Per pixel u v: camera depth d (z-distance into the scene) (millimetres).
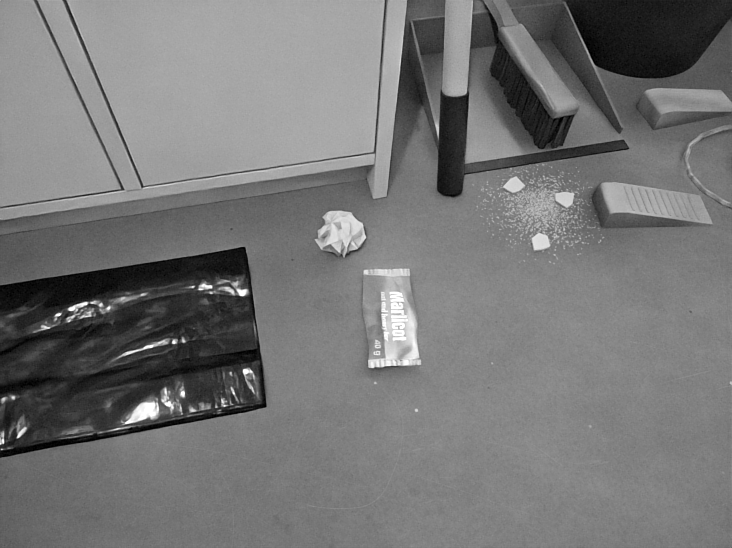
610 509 498
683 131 741
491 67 776
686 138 735
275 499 494
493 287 611
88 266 611
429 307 596
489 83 775
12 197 548
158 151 541
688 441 531
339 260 624
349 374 556
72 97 475
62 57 450
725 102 763
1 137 492
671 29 721
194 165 566
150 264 613
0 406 519
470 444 524
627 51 762
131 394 529
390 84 537
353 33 484
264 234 639
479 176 692
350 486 502
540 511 495
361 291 604
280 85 510
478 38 799
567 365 567
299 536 480
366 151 602
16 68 444
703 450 527
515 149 713
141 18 433
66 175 541
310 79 512
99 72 462
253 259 621
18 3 405
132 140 524
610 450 524
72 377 543
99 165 540
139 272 606
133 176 560
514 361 567
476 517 491
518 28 734
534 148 715
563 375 561
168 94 493
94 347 558
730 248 646
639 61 768
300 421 530
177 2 429
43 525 479
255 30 462
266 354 564
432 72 783
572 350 575
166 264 614
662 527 491
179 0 428
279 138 561
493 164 700
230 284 597
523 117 726
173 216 648
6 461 505
